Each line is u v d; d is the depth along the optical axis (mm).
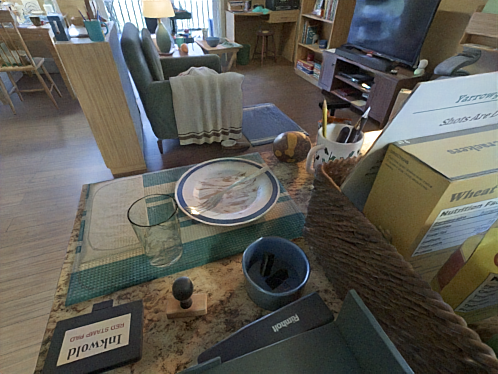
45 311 1286
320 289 373
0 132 2667
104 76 1719
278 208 496
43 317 1265
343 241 327
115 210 491
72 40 1641
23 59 2818
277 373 162
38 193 1954
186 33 4127
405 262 243
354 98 3058
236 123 2298
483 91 250
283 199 515
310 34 3748
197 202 496
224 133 2316
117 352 303
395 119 249
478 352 193
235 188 537
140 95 2029
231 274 392
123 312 336
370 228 278
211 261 406
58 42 1590
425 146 270
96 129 1893
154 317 346
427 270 329
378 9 2670
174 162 2264
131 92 2382
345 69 3158
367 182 349
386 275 265
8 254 1544
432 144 273
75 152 2390
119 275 390
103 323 326
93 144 2500
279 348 172
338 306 355
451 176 229
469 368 203
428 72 2505
